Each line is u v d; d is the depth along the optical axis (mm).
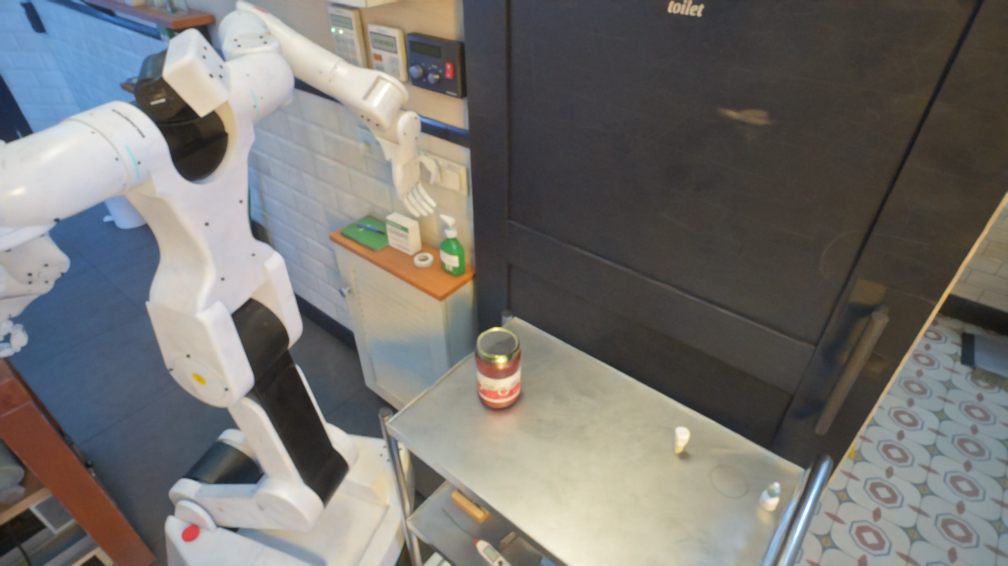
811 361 954
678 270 1055
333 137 1717
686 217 989
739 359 1050
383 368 1944
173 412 2161
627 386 1125
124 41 2450
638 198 1036
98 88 3011
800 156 818
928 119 694
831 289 883
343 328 2383
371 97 1137
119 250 3086
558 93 1040
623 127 985
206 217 825
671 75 885
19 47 3251
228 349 933
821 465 854
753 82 812
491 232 1347
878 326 793
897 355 856
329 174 1843
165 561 1699
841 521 1777
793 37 753
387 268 1561
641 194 1027
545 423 1053
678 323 1104
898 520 1779
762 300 970
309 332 2523
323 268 2239
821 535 1740
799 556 1688
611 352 1287
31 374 2336
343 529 1459
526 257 1307
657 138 952
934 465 1938
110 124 668
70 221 3345
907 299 808
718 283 1011
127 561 1624
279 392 1099
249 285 967
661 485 946
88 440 2062
